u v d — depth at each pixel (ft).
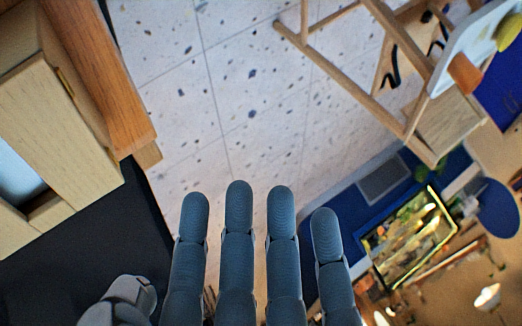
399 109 10.909
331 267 0.427
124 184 2.240
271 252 0.483
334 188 12.897
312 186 11.464
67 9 0.723
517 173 10.966
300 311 0.419
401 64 3.623
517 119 8.052
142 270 2.154
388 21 2.798
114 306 0.253
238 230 0.514
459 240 15.949
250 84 5.627
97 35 0.827
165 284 2.150
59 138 0.710
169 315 0.392
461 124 3.447
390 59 3.379
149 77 4.292
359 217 12.347
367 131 10.628
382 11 2.817
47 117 0.650
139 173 2.259
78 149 0.771
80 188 0.873
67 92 0.661
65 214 0.910
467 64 2.381
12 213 0.772
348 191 12.774
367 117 9.741
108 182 0.929
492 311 12.488
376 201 12.517
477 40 2.501
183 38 4.154
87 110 0.813
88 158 0.813
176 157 5.933
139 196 2.234
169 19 3.823
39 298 2.036
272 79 5.865
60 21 0.732
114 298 0.276
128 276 0.377
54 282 2.075
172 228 7.862
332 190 12.869
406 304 24.412
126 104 1.065
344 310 0.387
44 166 0.737
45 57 0.570
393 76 3.737
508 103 8.287
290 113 7.073
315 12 5.172
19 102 0.581
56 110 0.653
